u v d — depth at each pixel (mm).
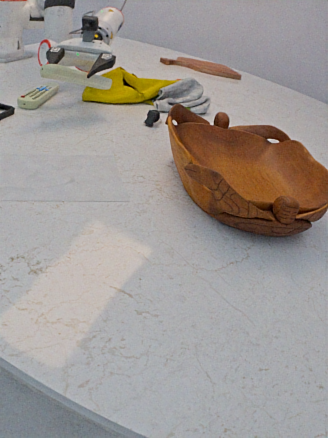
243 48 2036
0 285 377
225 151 741
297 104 1460
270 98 1404
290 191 667
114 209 540
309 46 1878
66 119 777
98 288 410
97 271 431
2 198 501
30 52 1278
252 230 528
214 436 289
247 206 493
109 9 862
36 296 379
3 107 762
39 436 721
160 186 623
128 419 289
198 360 358
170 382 331
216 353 370
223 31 2024
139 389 317
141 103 964
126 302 403
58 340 341
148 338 369
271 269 505
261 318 424
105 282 420
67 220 496
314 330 423
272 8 1844
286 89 1695
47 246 446
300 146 708
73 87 976
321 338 413
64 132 720
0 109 762
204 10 1995
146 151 722
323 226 640
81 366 324
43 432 733
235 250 523
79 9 2251
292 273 508
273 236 575
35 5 1085
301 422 312
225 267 488
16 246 432
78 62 915
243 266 498
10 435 700
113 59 754
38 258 425
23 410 765
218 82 1405
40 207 505
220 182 497
